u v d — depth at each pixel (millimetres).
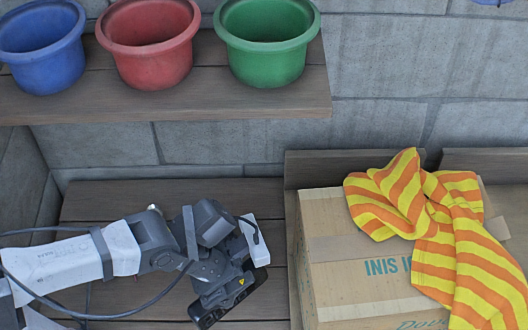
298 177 1205
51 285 658
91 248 681
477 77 1067
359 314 816
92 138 1171
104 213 1207
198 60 891
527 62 1035
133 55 755
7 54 750
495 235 904
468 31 974
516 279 840
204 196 1243
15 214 1043
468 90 1097
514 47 1005
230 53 828
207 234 787
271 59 795
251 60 801
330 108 822
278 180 1276
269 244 1164
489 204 952
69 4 848
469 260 844
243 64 817
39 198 1174
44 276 637
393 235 902
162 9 863
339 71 1047
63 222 1189
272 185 1266
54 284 661
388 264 873
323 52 908
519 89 1095
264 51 760
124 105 821
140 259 714
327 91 845
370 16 946
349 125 1171
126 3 846
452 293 832
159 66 801
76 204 1221
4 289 593
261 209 1222
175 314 1054
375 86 1081
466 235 877
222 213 797
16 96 834
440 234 900
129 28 867
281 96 836
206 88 846
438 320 865
